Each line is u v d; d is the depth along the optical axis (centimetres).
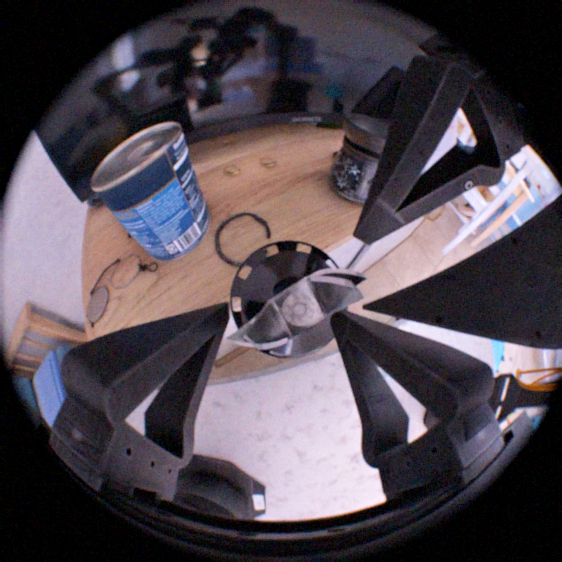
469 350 30.6
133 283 17.0
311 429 25.5
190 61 8.6
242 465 21.8
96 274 17.0
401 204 5.8
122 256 18.2
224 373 68.6
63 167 9.0
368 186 22.3
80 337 39.9
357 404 6.2
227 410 26.2
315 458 23.1
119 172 8.7
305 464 22.5
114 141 12.4
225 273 18.0
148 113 12.2
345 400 27.7
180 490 12.8
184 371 6.1
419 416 25.5
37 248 16.2
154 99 11.0
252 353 72.5
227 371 69.0
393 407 5.3
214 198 21.7
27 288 16.1
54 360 23.3
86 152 10.5
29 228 11.6
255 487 19.2
